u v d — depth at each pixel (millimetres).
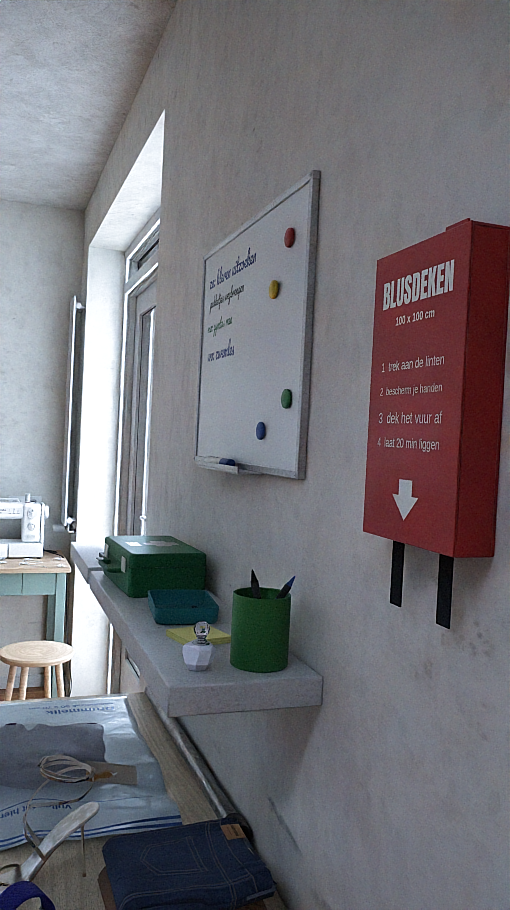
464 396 674
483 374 679
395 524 773
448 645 755
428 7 836
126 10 2133
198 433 1659
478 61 744
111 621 1398
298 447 1108
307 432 1111
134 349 3914
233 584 1415
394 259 796
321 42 1116
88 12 2153
